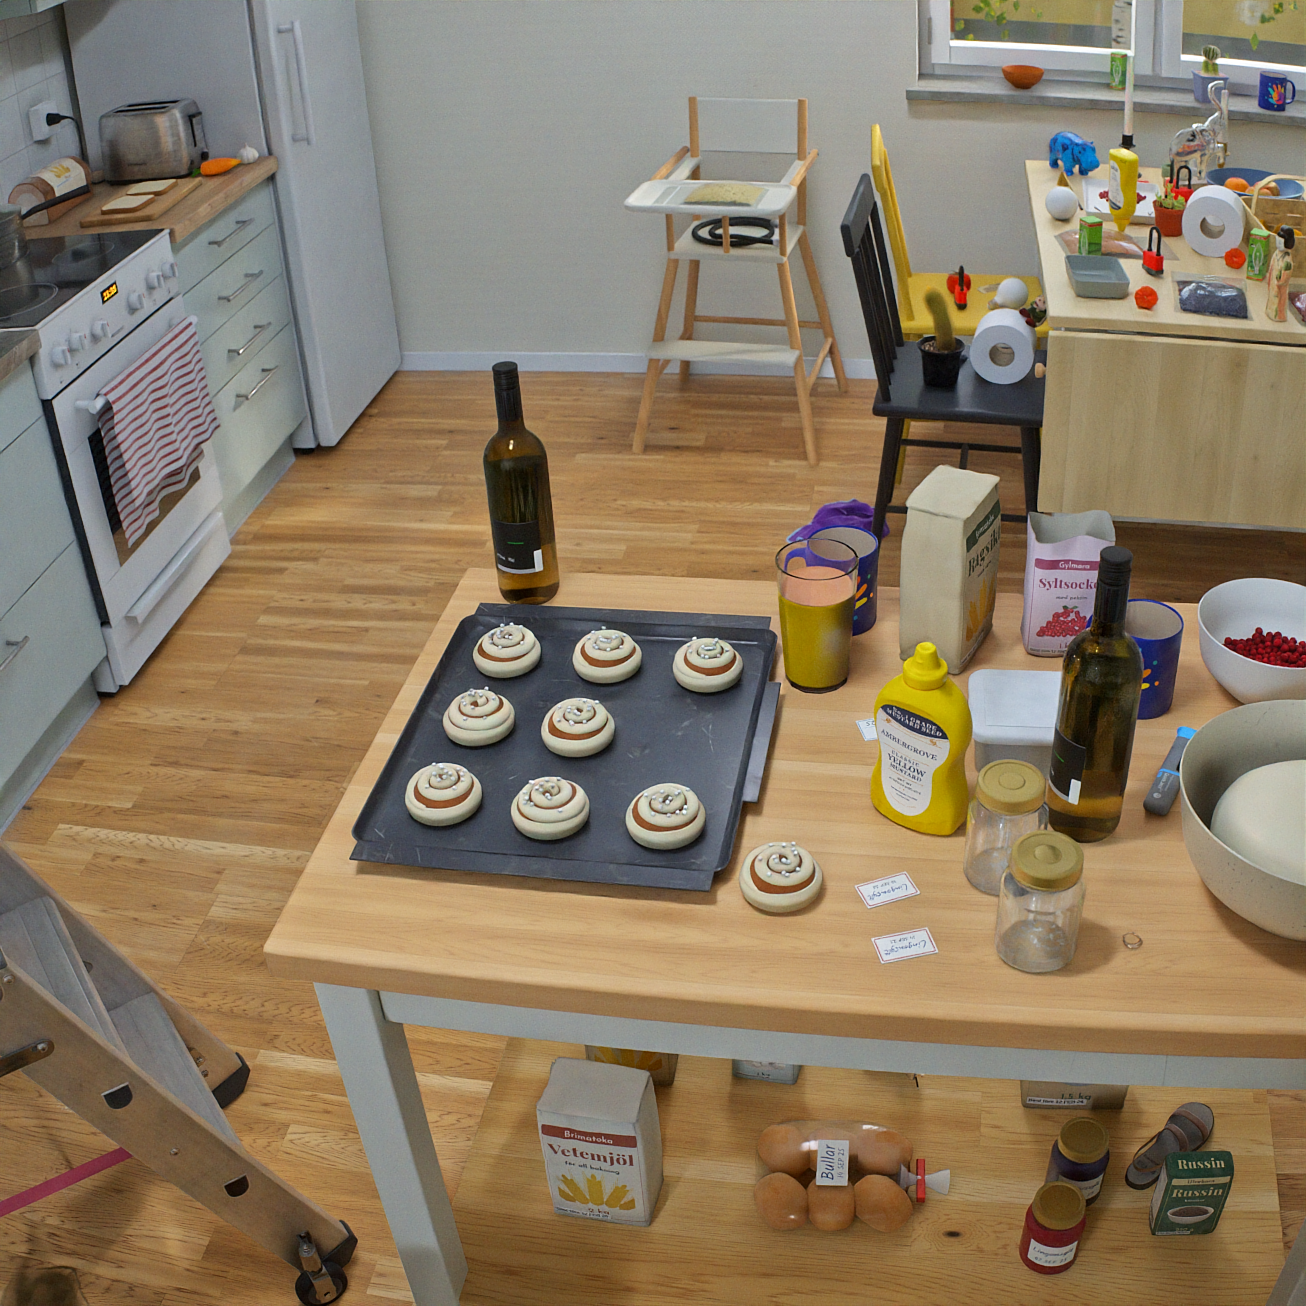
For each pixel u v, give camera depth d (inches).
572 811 55.81
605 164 166.62
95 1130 87.63
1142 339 111.63
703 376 178.26
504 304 178.71
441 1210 63.39
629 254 172.41
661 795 55.66
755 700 62.93
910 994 48.82
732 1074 77.29
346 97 158.38
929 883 53.25
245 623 137.18
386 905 53.79
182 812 114.21
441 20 159.73
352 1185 84.13
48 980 70.04
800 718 61.96
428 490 157.33
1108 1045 47.47
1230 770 53.75
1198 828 48.10
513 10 157.86
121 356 120.39
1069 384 114.79
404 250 176.79
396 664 130.03
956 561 60.72
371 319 171.92
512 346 181.70
